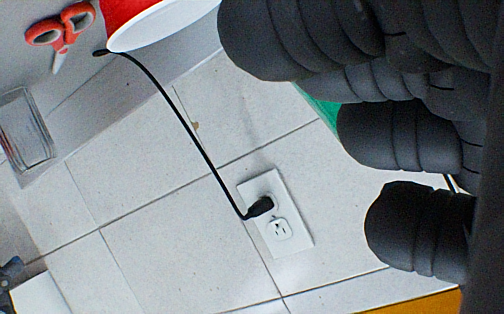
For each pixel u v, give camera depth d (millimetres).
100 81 893
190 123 844
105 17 346
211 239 890
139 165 926
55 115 980
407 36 67
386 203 134
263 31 76
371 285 760
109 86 886
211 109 813
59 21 574
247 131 792
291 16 72
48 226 1126
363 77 100
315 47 74
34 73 718
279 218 795
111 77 877
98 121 923
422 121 116
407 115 118
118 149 942
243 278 880
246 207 833
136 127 904
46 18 560
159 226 945
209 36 757
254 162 801
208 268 914
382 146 122
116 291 1068
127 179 952
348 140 126
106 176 979
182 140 860
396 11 61
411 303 735
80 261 1102
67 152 992
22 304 1104
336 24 70
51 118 989
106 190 990
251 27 77
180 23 396
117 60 860
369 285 761
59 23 571
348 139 126
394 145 121
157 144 890
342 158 726
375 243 135
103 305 1107
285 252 810
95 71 881
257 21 76
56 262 1151
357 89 103
